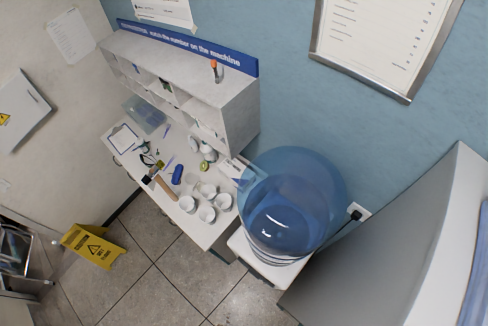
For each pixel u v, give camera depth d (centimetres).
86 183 155.1
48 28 79.0
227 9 50.5
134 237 191.0
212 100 59.2
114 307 157.9
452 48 23.2
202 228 100.5
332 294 53.7
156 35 80.5
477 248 19.9
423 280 21.0
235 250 88.1
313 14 37.5
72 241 140.4
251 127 77.6
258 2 43.3
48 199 130.5
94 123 136.4
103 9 97.2
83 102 121.5
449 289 19.4
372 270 40.2
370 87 40.8
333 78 46.1
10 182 99.5
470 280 18.6
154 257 180.5
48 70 92.0
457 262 20.8
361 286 39.8
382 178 56.1
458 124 30.3
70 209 152.1
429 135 37.0
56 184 131.8
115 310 156.5
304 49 45.6
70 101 113.5
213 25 58.5
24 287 163.4
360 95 44.0
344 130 55.0
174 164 119.9
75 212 157.8
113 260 175.2
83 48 102.2
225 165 107.9
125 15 87.0
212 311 155.2
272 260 62.1
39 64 85.8
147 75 82.8
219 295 161.4
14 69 75.1
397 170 50.1
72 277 171.7
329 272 75.0
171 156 122.8
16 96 77.6
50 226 140.9
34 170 112.3
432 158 39.6
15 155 96.6
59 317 149.9
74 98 114.8
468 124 28.5
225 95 59.8
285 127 72.7
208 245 96.2
